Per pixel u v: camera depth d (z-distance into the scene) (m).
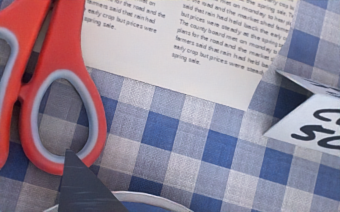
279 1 0.333
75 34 0.289
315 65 0.337
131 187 0.302
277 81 0.329
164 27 0.313
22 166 0.288
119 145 0.302
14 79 0.279
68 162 0.193
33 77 0.284
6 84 0.278
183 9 0.317
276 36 0.331
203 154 0.314
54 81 0.296
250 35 0.327
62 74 0.287
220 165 0.316
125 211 0.158
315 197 0.330
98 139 0.288
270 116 0.327
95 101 0.289
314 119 0.303
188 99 0.314
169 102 0.311
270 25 0.330
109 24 0.305
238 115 0.321
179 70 0.314
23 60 0.282
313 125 0.308
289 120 0.306
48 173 0.292
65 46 0.287
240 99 0.322
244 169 0.320
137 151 0.305
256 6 0.329
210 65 0.319
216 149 0.316
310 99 0.286
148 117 0.308
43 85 0.283
